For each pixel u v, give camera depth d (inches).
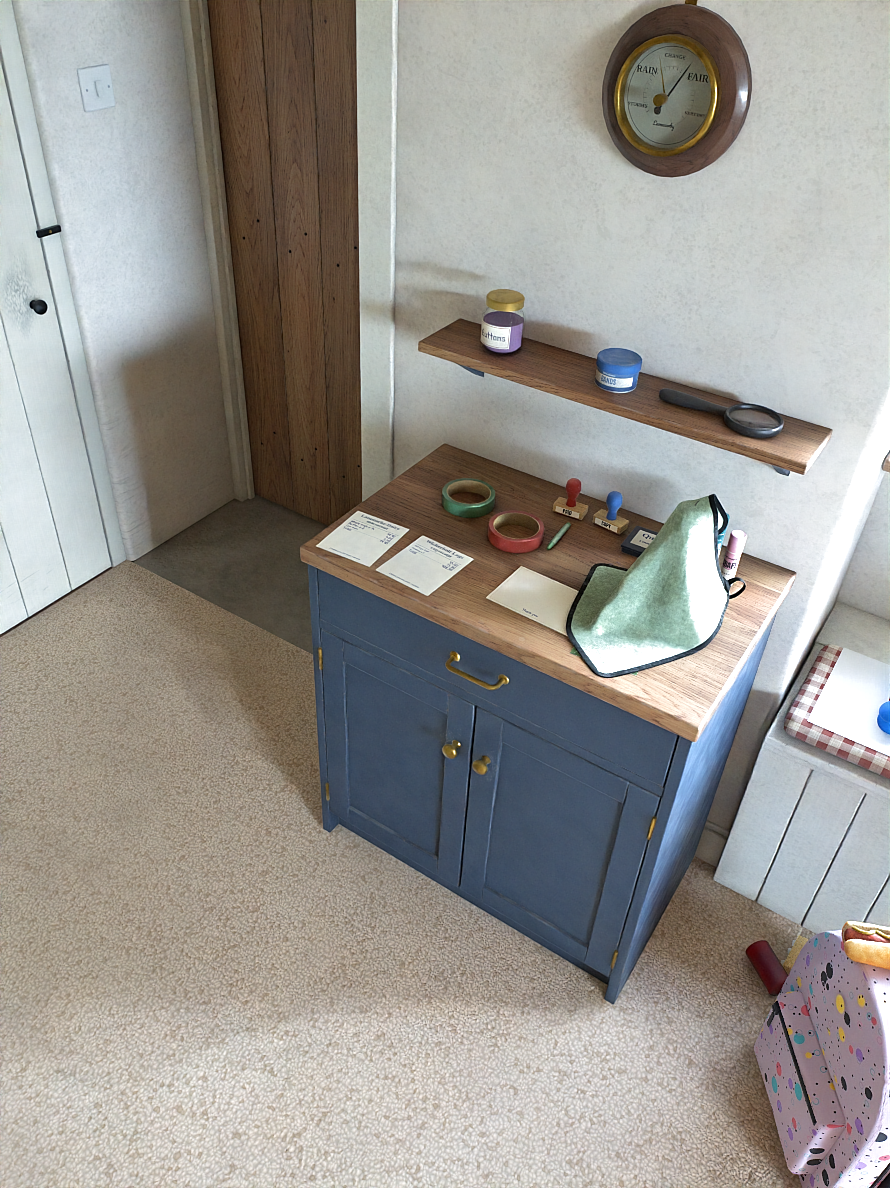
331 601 63.39
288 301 99.84
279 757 86.24
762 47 47.51
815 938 58.48
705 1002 69.44
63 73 79.50
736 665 53.87
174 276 97.79
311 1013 67.62
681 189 53.21
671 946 72.89
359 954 71.34
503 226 60.57
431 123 59.75
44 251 85.21
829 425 55.27
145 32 84.51
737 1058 66.30
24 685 92.14
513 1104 63.28
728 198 52.05
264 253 98.32
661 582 54.59
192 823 80.13
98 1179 58.79
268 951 71.24
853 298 51.05
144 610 101.67
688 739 50.67
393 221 64.60
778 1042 60.32
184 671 94.56
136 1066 64.24
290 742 87.72
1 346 85.07
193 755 86.02
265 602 103.51
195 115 91.70
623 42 50.29
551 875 65.53
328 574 62.09
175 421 105.71
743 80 48.14
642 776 55.11
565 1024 67.73
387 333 69.63
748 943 73.36
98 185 86.30
